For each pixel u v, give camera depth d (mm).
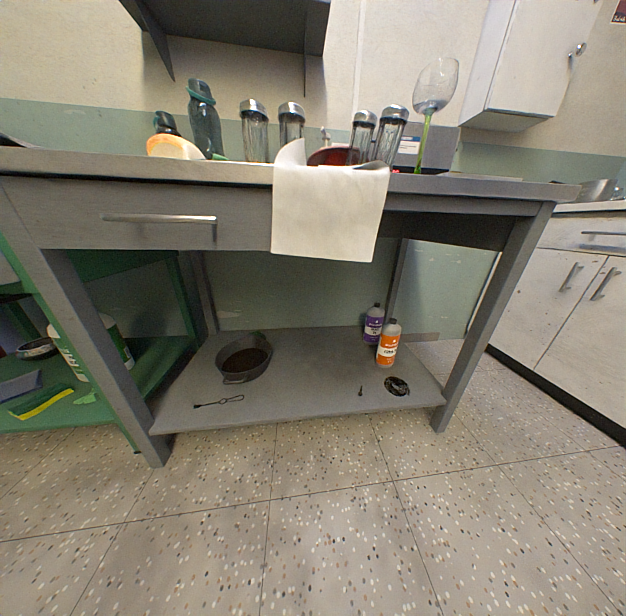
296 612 381
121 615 373
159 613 376
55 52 590
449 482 581
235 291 982
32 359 747
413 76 720
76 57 599
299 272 983
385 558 445
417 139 564
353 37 657
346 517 506
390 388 693
